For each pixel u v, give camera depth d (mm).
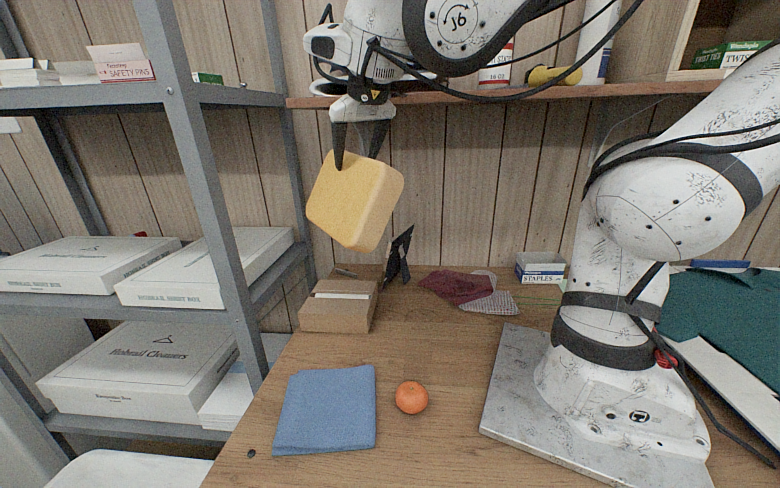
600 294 386
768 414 439
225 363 965
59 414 919
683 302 686
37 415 901
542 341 613
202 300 637
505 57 629
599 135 779
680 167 263
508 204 883
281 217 981
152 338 1030
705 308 664
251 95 645
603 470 391
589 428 435
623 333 390
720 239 265
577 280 414
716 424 417
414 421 479
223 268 584
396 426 473
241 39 784
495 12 250
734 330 597
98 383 857
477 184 869
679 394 404
